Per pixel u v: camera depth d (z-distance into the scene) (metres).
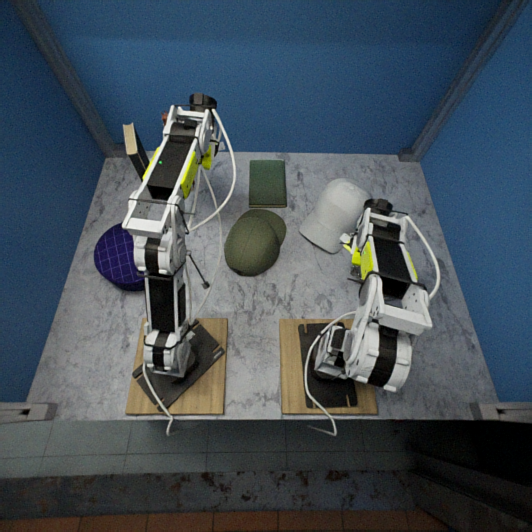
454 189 0.913
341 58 0.816
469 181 0.850
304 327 0.806
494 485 0.991
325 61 0.823
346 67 0.837
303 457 1.451
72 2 0.711
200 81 0.874
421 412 0.731
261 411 0.726
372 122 0.998
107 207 0.992
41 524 1.330
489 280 0.775
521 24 0.699
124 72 0.852
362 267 0.488
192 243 0.935
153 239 0.498
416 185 1.059
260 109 0.956
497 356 0.750
